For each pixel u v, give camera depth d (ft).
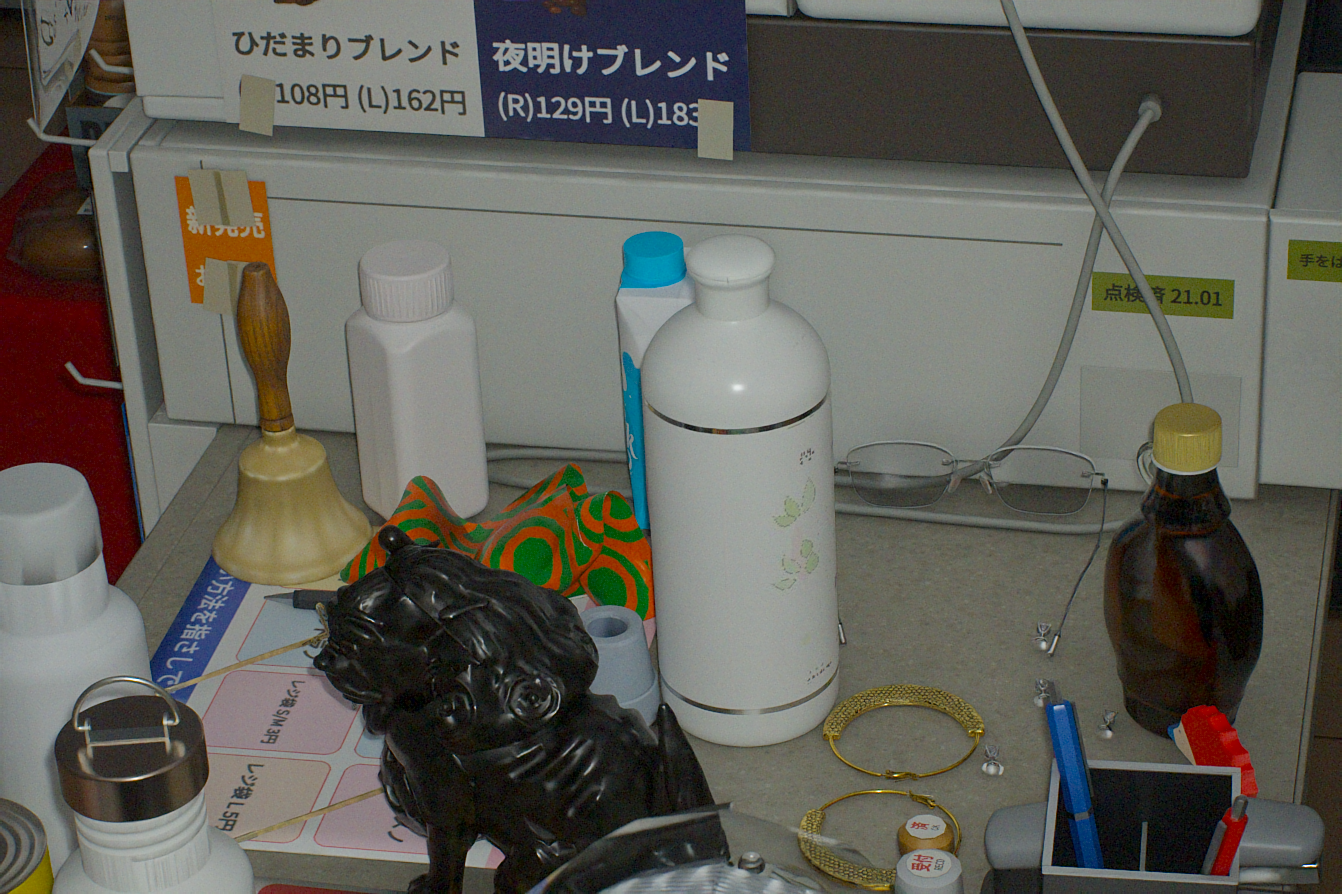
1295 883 4.699
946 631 5.468
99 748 3.909
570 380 5.931
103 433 8.326
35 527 4.468
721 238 4.953
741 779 5.150
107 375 8.218
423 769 4.778
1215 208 5.515
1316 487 5.709
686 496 5.013
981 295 5.666
